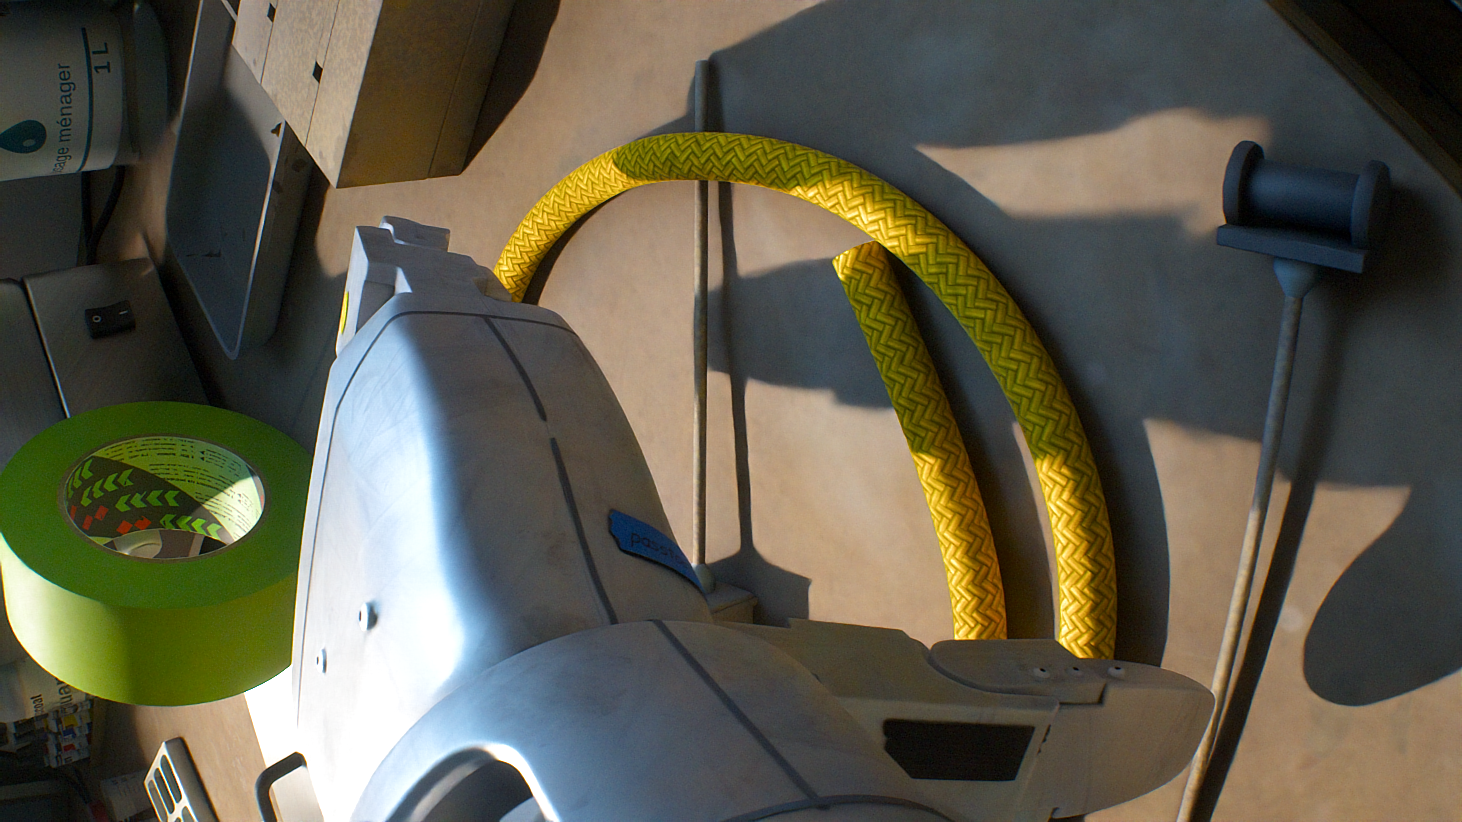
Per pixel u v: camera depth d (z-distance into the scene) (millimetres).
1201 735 175
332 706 144
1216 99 175
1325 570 173
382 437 142
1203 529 189
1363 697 170
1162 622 198
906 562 241
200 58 440
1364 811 171
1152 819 204
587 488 136
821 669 148
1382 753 168
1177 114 181
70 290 510
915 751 145
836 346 245
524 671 105
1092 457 200
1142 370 194
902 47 219
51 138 478
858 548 250
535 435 139
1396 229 157
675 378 285
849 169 225
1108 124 190
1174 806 200
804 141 242
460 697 105
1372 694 168
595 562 127
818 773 91
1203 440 187
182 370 517
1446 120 643
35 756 941
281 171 394
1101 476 203
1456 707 157
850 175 224
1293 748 180
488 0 299
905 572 241
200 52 438
